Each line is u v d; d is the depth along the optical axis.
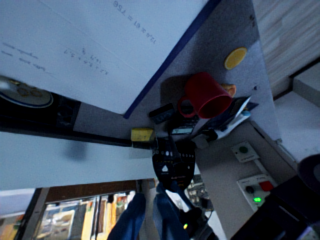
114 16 0.158
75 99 0.254
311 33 1.277
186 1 0.160
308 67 1.666
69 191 2.951
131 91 0.267
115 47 0.188
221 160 0.567
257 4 0.957
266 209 0.232
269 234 0.222
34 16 0.143
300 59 1.563
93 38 0.173
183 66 0.249
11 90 0.260
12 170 0.242
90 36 0.170
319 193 0.193
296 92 1.960
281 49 1.369
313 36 1.313
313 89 1.558
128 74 0.231
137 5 0.154
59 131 0.322
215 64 0.261
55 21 0.150
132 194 4.215
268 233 0.223
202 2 0.165
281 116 2.073
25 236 2.443
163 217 0.118
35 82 0.207
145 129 0.413
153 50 0.204
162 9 0.162
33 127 0.289
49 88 0.221
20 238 2.404
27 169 0.257
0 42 0.156
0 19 0.139
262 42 1.245
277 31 1.180
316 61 1.621
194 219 0.315
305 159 0.222
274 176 0.412
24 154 0.268
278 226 0.218
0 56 0.168
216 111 0.275
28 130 0.280
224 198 0.515
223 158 0.562
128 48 0.193
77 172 0.313
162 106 0.343
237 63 0.269
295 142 1.861
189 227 0.298
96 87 0.240
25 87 0.263
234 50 0.239
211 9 0.171
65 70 0.201
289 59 1.523
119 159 0.418
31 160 0.269
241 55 0.253
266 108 0.495
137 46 0.193
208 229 0.296
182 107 0.354
